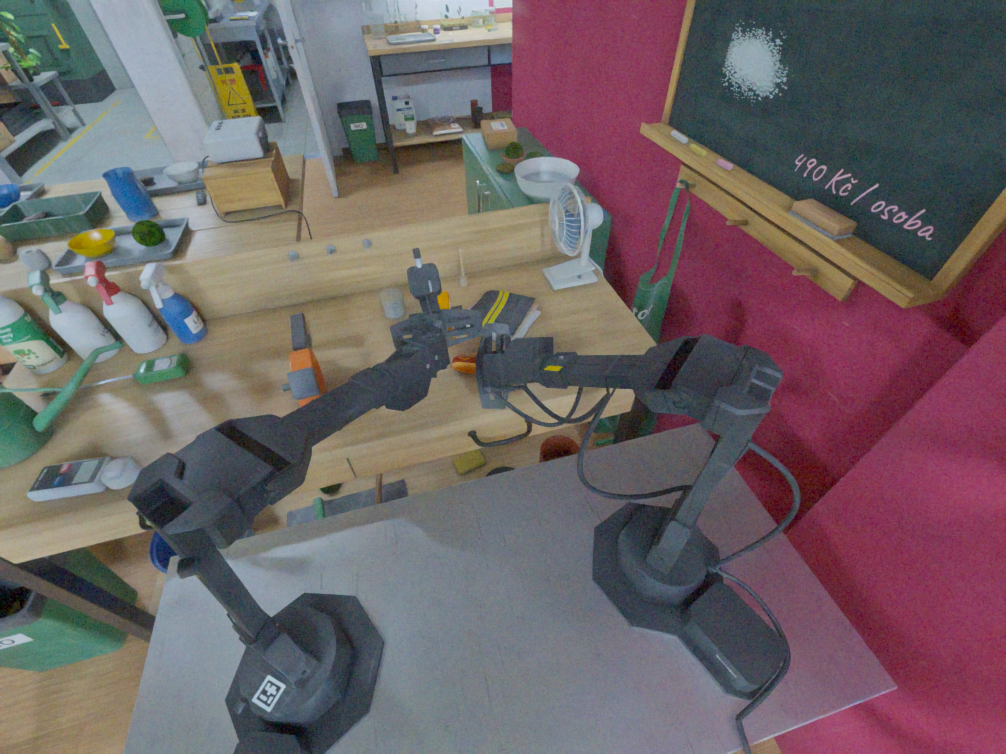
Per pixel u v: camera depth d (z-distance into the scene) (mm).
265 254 1032
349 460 912
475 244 1161
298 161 2132
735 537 770
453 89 4099
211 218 1746
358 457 912
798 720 596
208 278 1035
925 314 764
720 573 653
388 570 749
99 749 1215
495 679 638
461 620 692
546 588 721
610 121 1617
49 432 859
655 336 1568
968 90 640
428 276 679
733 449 467
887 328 830
